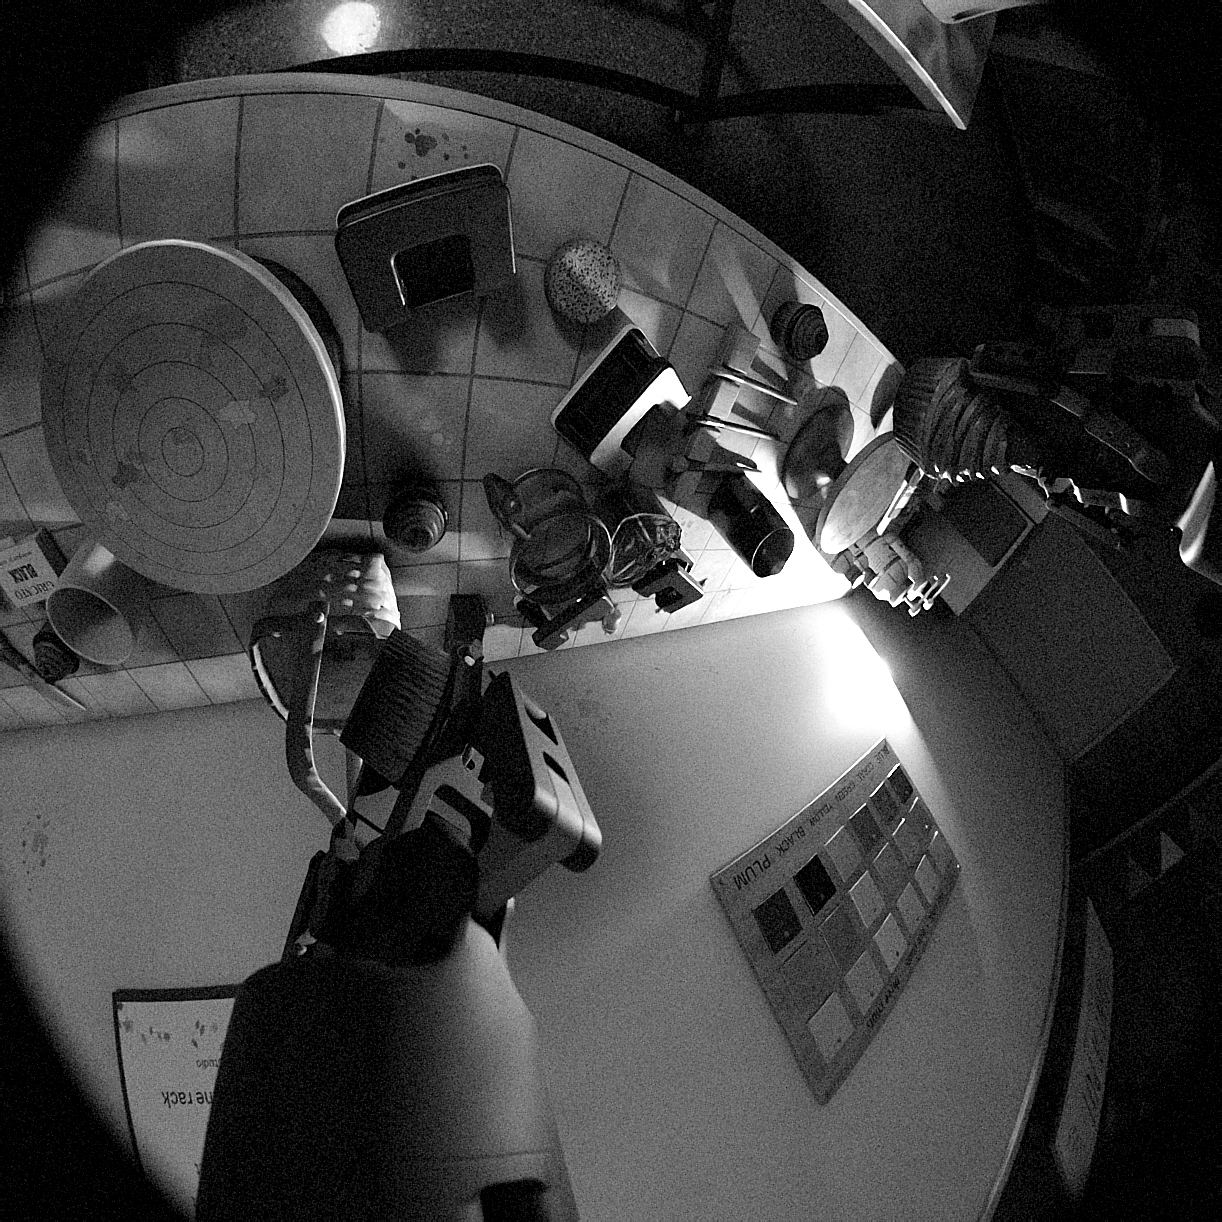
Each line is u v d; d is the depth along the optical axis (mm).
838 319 397
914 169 879
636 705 630
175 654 277
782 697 764
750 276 321
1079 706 1150
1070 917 977
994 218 1105
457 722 115
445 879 70
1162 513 71
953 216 1079
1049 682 1304
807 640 935
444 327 251
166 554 142
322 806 232
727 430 467
